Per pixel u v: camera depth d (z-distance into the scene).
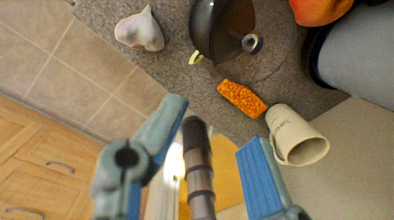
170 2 0.253
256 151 0.097
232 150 1.820
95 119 1.432
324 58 0.278
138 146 0.056
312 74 0.325
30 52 1.097
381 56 0.205
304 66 0.320
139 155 0.054
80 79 1.226
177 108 0.080
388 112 0.683
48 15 0.995
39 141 1.154
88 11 0.250
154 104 1.404
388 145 0.626
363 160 0.648
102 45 1.111
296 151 0.341
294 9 0.238
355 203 0.596
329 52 0.267
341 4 0.215
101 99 1.332
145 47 0.249
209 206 0.624
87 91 1.283
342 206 0.613
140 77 1.261
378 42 0.209
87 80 1.235
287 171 0.817
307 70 0.316
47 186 1.046
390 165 0.593
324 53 0.276
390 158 0.603
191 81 0.330
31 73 1.171
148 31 0.227
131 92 1.323
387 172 0.588
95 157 1.380
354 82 0.243
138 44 0.239
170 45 0.288
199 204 0.624
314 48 0.300
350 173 0.651
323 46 0.278
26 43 1.067
